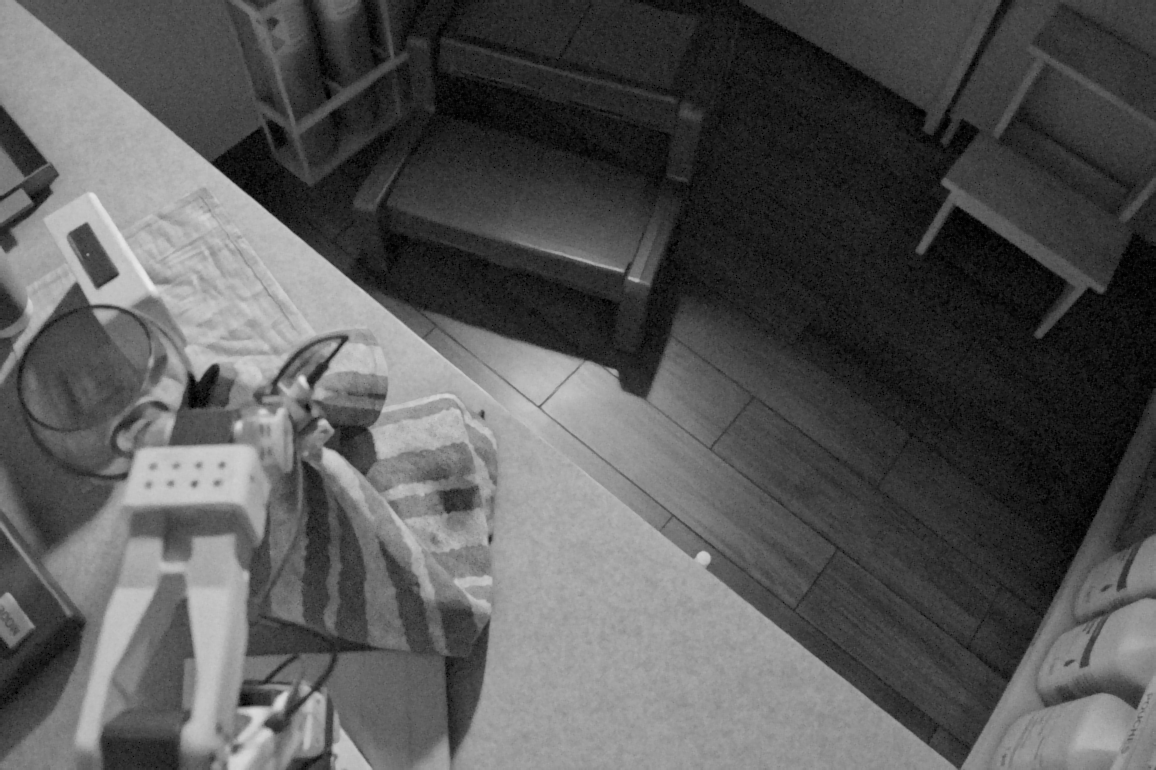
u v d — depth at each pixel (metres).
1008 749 1.222
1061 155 1.767
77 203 0.604
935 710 1.395
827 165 1.982
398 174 1.629
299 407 0.428
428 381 0.634
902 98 2.119
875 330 1.764
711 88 1.518
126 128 0.746
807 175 1.962
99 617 0.536
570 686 0.535
